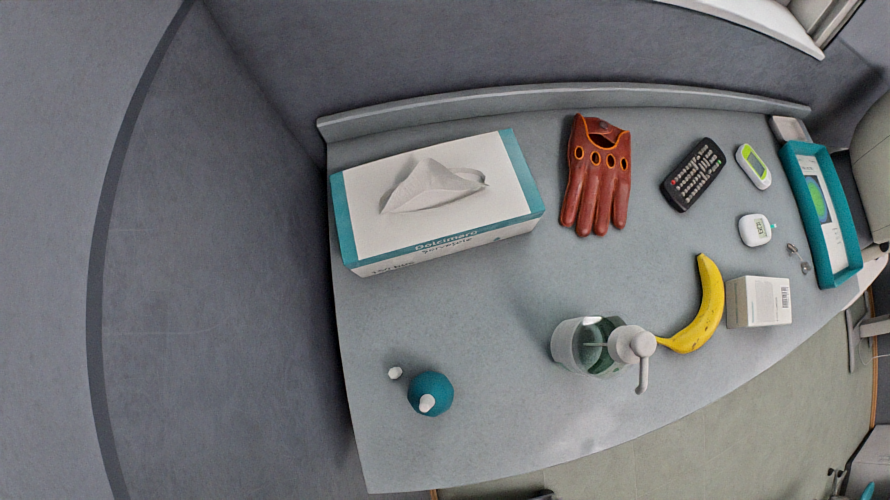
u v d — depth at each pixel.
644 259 0.414
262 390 0.271
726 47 0.347
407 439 0.358
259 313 0.302
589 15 0.321
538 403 0.368
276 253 0.365
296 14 0.266
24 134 0.053
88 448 0.071
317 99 0.402
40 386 0.055
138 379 0.129
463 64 0.394
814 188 0.442
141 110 0.152
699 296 0.396
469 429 0.361
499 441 0.356
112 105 0.122
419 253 0.380
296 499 0.256
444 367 0.383
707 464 1.003
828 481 0.764
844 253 0.396
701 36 0.335
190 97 0.211
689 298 0.396
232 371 0.233
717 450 1.018
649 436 1.075
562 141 0.466
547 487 1.042
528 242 0.424
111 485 0.074
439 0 0.290
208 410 0.187
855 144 0.372
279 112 0.404
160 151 0.177
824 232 0.412
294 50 0.312
